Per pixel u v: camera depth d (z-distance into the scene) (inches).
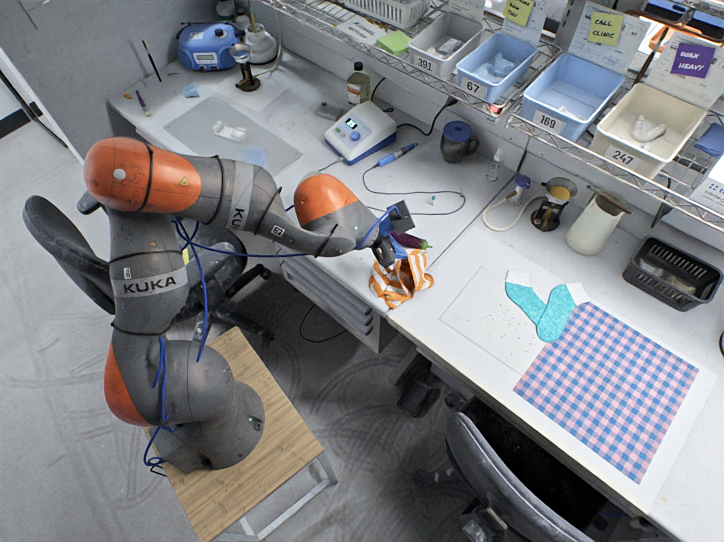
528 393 43.12
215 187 32.23
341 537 66.47
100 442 74.90
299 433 48.01
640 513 38.27
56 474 72.58
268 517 68.21
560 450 40.83
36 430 76.34
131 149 29.17
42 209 52.66
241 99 67.61
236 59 64.49
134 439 74.94
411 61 43.97
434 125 62.04
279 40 70.20
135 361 33.43
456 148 56.11
